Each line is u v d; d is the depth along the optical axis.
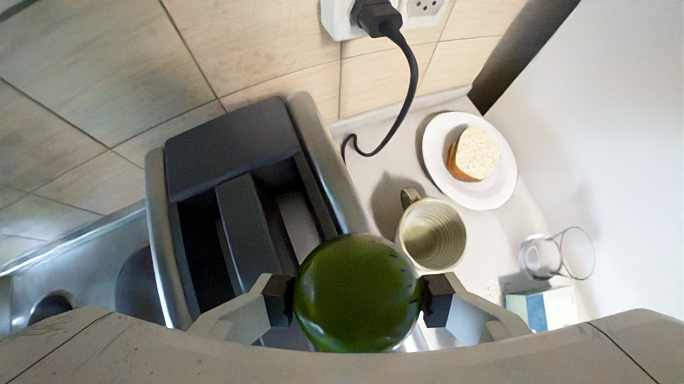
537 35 0.339
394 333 0.067
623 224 0.216
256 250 0.143
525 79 0.301
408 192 0.301
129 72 0.151
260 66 0.217
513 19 0.281
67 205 0.233
